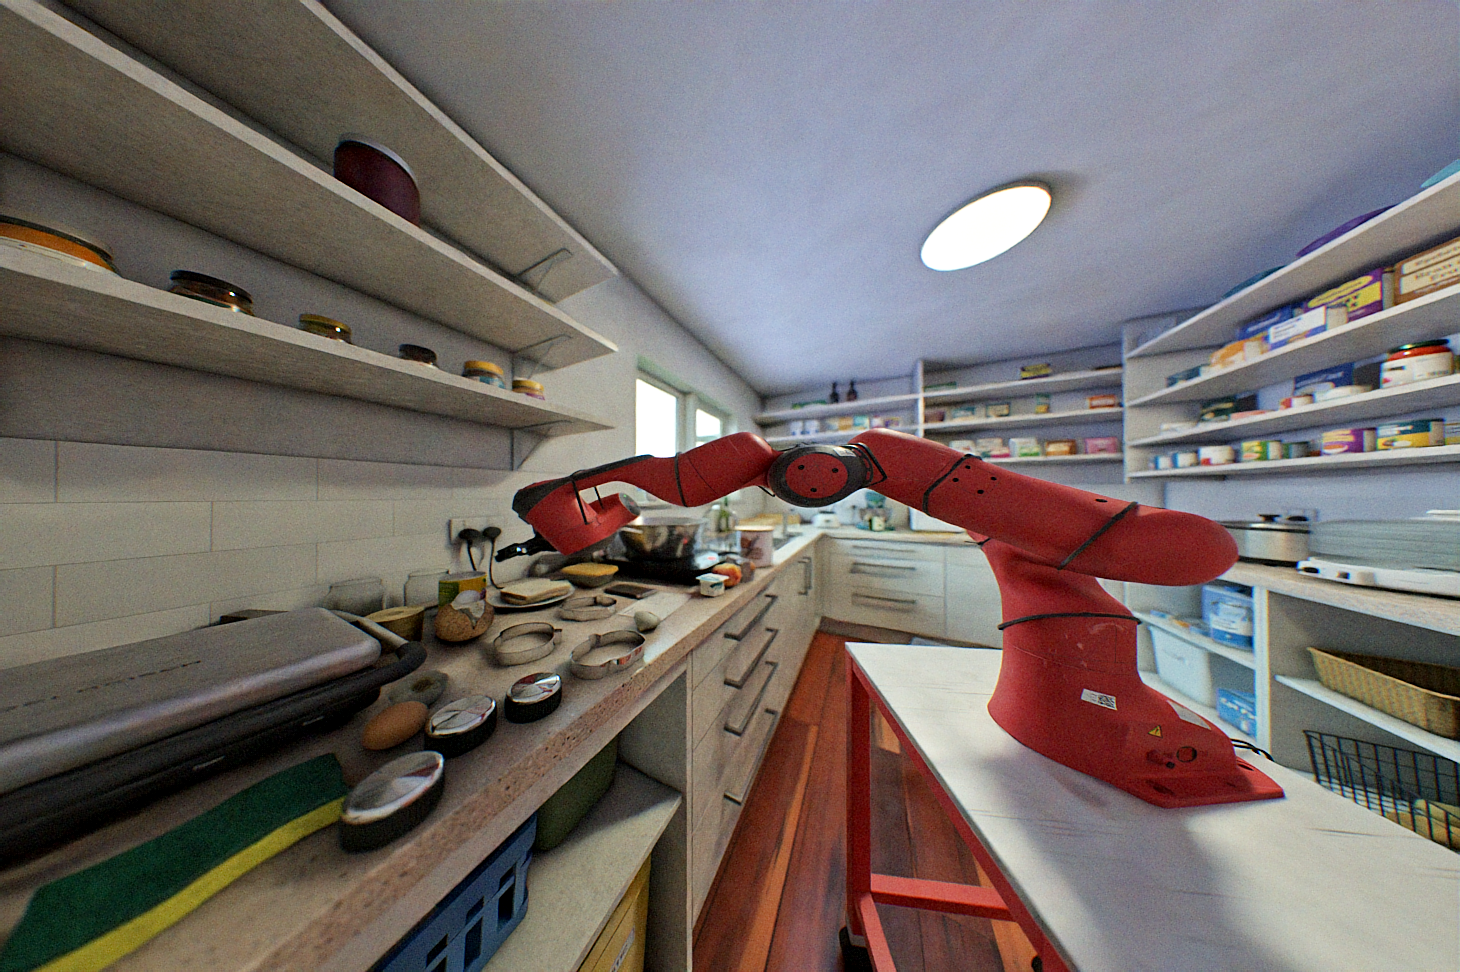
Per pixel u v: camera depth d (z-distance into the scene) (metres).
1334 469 1.104
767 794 0.945
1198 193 0.920
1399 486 0.963
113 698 0.233
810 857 0.781
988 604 1.645
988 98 0.699
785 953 0.617
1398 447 0.809
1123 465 1.810
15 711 0.219
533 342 0.799
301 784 0.231
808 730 1.202
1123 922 0.218
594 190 0.910
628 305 1.274
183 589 0.443
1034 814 0.292
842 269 1.230
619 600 0.692
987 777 0.330
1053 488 0.348
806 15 0.578
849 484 0.350
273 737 0.271
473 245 0.751
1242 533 1.062
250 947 0.161
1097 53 0.628
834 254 1.153
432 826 0.221
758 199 0.938
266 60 0.431
